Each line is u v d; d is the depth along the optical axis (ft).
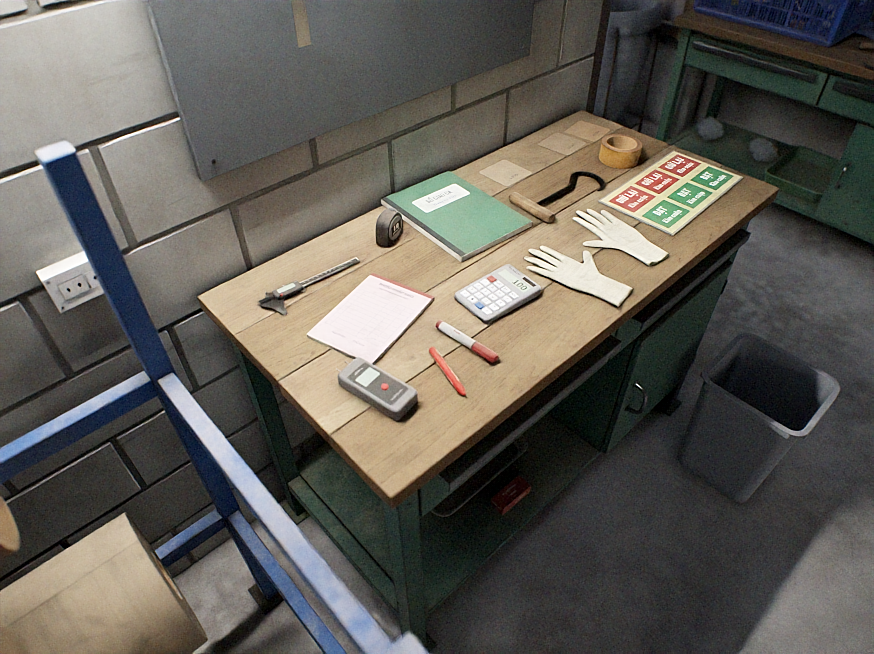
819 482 5.973
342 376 3.301
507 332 3.649
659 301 4.218
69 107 2.897
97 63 2.882
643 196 4.702
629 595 5.215
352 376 3.297
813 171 9.212
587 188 4.831
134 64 3.001
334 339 3.588
